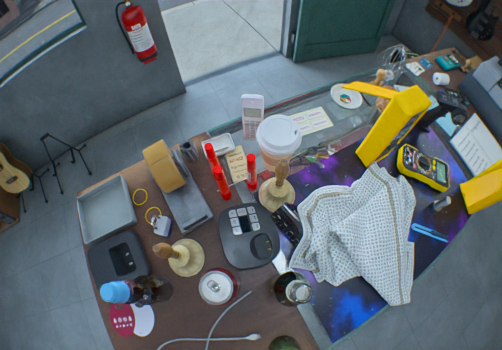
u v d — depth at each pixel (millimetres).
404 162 498
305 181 524
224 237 427
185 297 419
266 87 1941
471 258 1177
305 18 1634
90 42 1139
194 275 440
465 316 981
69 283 1226
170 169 423
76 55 1148
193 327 390
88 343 1038
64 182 1594
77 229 1415
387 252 410
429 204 480
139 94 1713
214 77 2022
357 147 561
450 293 1092
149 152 425
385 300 391
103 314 392
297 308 405
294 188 518
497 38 1098
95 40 1150
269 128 443
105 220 491
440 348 915
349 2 1564
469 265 1156
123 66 1429
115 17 1102
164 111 1864
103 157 1686
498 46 1129
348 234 422
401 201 444
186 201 495
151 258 456
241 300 416
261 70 2045
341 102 623
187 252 411
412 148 515
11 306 1062
